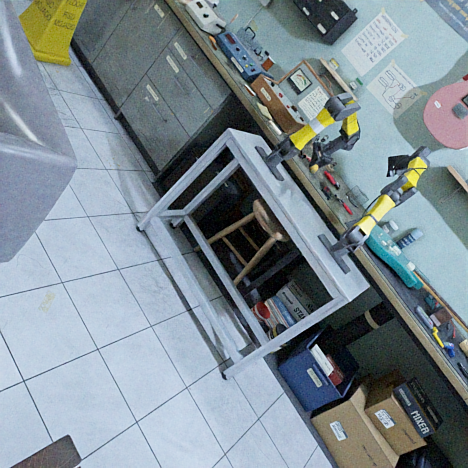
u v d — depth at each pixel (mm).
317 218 1959
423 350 1885
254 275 2759
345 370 2515
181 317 2040
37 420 1305
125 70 2627
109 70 2696
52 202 1075
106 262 1916
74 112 2467
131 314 1831
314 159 2124
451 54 2210
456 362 1898
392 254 2022
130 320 1807
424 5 2252
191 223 2355
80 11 2517
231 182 2493
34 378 1377
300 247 1725
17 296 1511
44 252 1710
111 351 1645
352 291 1705
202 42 2275
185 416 1702
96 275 1827
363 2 2408
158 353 1803
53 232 1806
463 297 2288
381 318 2246
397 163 2046
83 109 2554
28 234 1139
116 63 2660
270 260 2639
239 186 2540
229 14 2852
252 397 2045
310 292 2741
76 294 1694
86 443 1366
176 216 2308
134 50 2575
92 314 1689
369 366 2588
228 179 2471
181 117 2442
